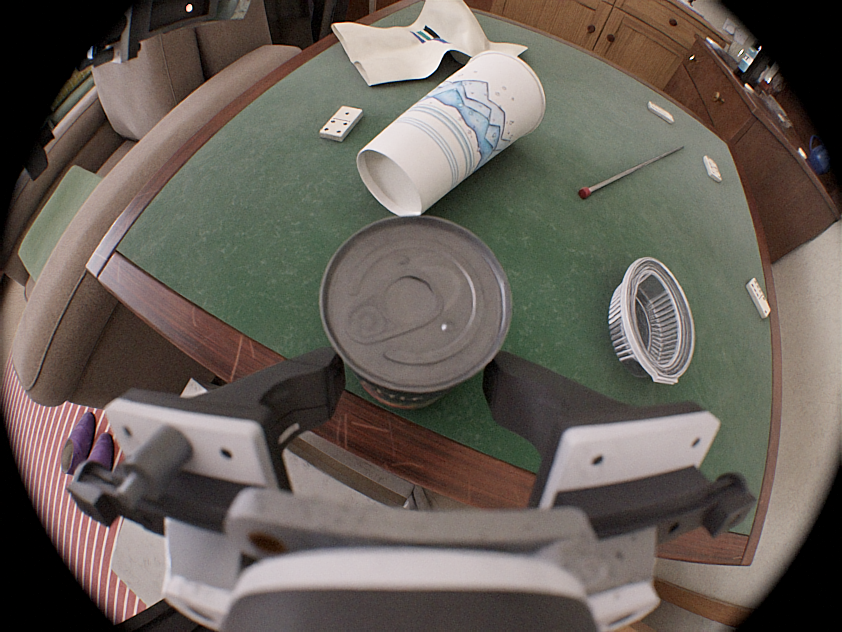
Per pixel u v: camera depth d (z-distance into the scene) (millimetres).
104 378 366
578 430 55
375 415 188
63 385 269
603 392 208
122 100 391
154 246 210
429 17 341
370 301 107
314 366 103
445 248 117
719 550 167
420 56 326
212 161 245
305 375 97
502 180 264
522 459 188
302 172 246
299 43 851
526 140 290
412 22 384
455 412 194
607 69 407
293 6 702
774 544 316
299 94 287
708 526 50
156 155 337
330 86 296
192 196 229
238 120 267
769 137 380
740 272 275
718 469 194
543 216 255
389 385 95
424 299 111
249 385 85
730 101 455
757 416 214
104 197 299
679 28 658
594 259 246
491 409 114
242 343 193
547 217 255
